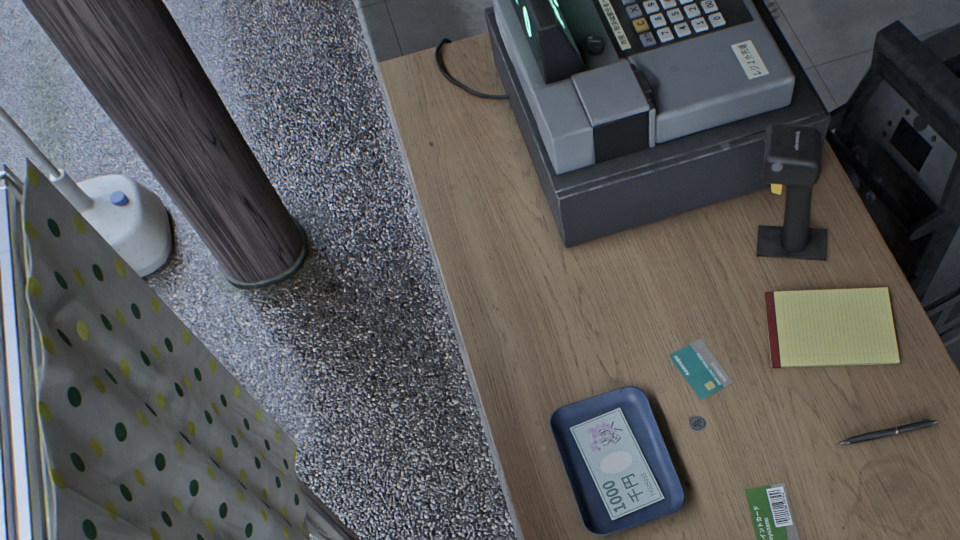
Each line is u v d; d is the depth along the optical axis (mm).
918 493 1057
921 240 1549
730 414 1112
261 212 2098
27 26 2730
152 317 909
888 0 2574
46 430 636
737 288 1187
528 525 1067
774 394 1120
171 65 1703
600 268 1212
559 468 1095
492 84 1360
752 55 1138
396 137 2466
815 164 1028
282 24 2672
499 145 1310
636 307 1184
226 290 2287
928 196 1482
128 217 2238
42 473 638
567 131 1084
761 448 1091
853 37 2523
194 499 867
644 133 1123
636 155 1148
